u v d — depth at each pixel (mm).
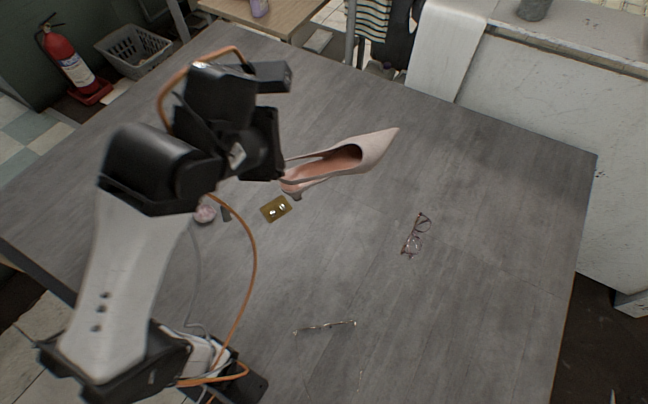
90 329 304
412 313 790
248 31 1384
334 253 871
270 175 451
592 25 943
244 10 1474
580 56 1120
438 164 1018
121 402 331
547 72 1030
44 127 2346
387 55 2160
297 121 1117
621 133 1052
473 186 976
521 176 993
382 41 1378
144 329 345
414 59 1190
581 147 1154
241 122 335
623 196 1211
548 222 912
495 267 847
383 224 914
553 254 864
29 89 2297
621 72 936
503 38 1023
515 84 1109
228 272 847
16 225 922
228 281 835
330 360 740
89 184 991
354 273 842
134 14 2691
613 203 1254
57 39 2143
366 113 1133
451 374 723
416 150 1048
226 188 979
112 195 284
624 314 1657
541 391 705
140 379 344
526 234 894
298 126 1105
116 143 279
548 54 991
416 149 1050
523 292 814
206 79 296
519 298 807
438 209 937
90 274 302
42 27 2070
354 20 1202
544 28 938
